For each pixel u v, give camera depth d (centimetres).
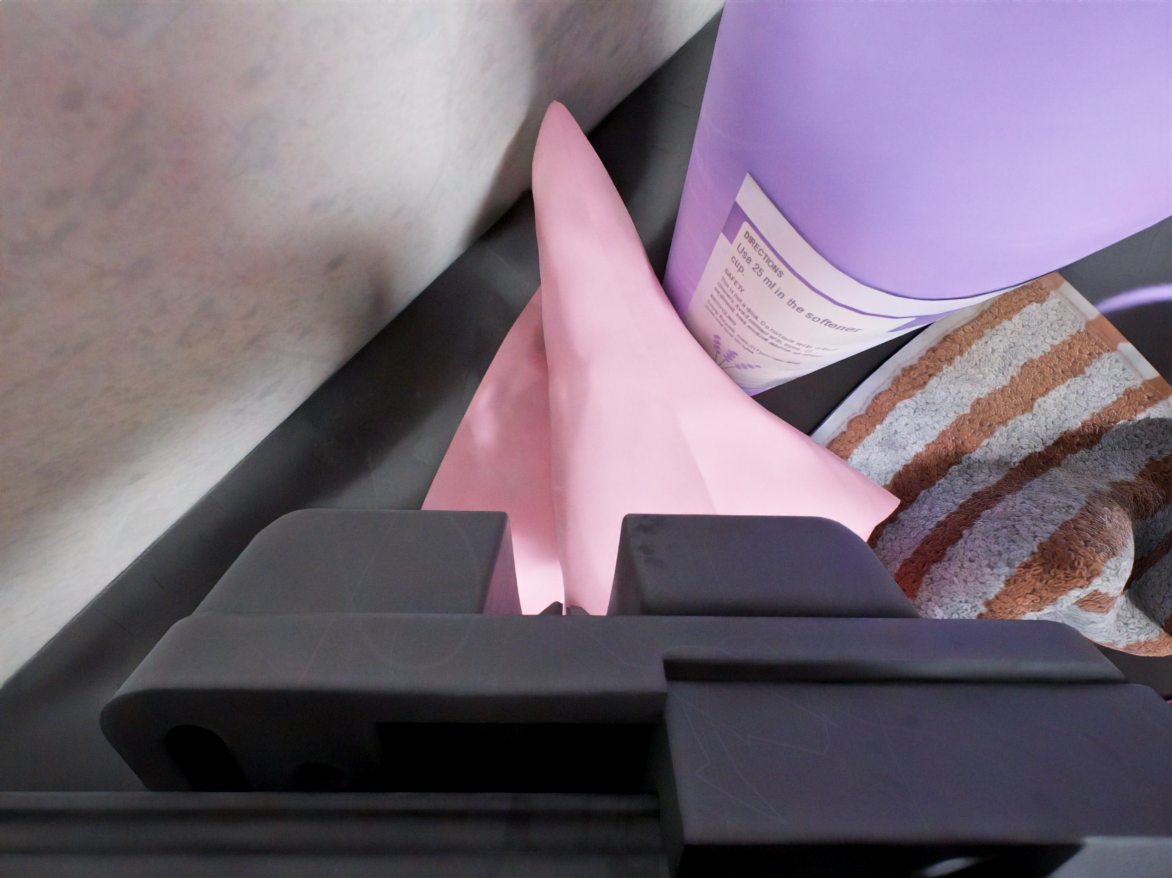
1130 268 19.7
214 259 14.1
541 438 18.2
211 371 17.5
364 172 15.4
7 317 11.5
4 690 24.1
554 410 13.9
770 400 20.9
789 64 5.2
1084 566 15.2
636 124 21.8
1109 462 18.9
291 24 10.8
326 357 21.8
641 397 12.6
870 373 20.6
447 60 14.3
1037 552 16.0
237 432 21.6
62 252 11.2
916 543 18.7
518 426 18.2
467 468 18.2
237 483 23.2
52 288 11.7
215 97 10.9
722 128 6.9
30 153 9.5
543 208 15.0
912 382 19.9
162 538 23.5
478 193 20.2
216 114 11.2
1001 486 18.7
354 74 12.7
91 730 23.6
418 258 20.8
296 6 10.6
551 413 14.2
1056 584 15.4
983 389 19.5
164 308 14.2
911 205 5.2
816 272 7.0
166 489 21.2
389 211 17.5
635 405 12.6
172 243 12.8
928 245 5.4
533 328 19.2
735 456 12.3
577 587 13.3
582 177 15.2
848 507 12.5
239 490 23.2
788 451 12.5
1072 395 19.4
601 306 13.2
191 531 23.3
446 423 22.3
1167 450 18.6
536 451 18.2
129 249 12.2
